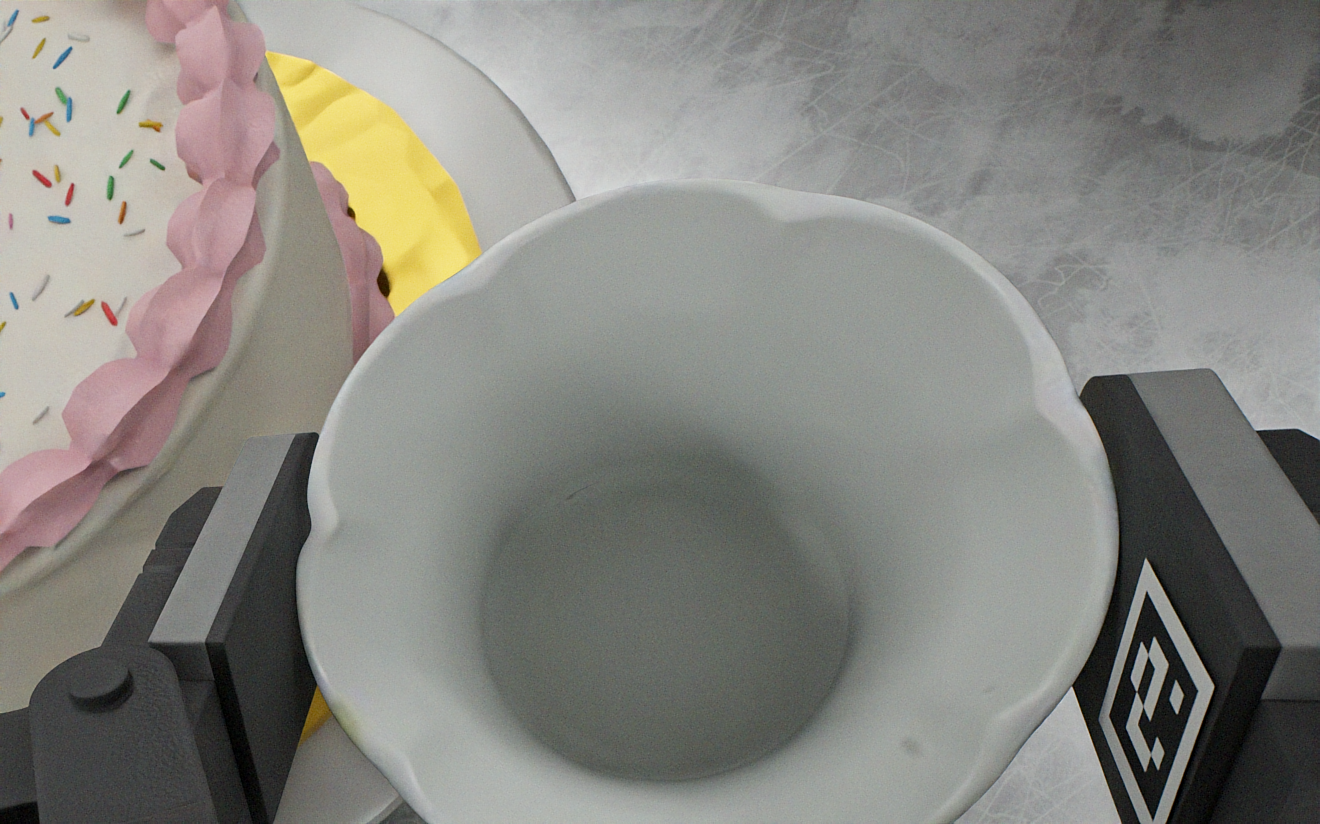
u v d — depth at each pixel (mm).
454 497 131
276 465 115
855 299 102
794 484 137
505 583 157
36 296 246
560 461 143
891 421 108
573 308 114
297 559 115
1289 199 328
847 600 138
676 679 148
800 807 103
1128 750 85
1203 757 74
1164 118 347
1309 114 332
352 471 116
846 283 102
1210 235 333
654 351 120
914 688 103
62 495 220
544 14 444
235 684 98
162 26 248
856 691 120
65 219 249
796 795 105
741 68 405
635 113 417
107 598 248
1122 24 359
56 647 257
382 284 301
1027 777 314
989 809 316
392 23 329
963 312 95
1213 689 73
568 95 430
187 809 74
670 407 132
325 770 274
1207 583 74
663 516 151
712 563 148
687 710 147
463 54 453
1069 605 90
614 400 130
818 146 386
